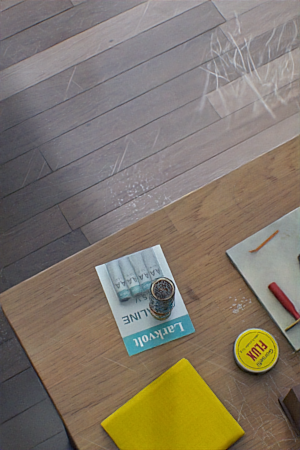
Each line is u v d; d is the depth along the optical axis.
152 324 1.120
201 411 1.076
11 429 1.842
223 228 1.172
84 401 1.083
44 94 2.140
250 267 1.144
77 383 1.091
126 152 2.086
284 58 2.192
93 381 1.093
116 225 2.017
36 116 2.117
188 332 1.118
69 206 2.032
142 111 2.128
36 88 2.145
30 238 2.001
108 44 2.196
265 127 2.119
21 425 1.845
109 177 2.063
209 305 1.132
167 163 2.078
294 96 2.152
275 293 1.122
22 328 1.116
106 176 2.062
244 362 1.087
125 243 1.161
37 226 2.012
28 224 2.013
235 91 2.154
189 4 2.246
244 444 1.068
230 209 1.183
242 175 1.202
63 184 2.052
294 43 2.209
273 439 1.071
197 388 1.086
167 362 1.104
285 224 1.167
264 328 1.123
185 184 2.058
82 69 2.168
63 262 1.150
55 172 2.063
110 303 1.130
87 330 1.117
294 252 1.153
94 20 2.222
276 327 1.123
